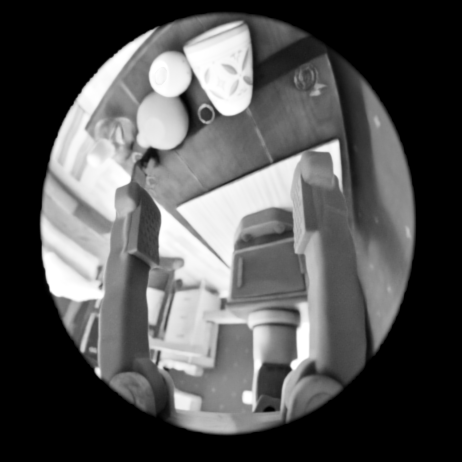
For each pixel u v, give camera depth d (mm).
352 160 468
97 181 1121
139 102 295
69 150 935
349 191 386
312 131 303
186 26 206
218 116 303
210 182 415
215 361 1834
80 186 1171
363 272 733
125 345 57
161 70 203
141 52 234
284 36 206
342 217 68
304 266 345
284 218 416
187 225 546
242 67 193
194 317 1813
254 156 355
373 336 690
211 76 197
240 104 234
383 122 221
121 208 86
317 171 73
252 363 1614
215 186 423
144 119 254
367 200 439
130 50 571
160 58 198
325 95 256
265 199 420
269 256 397
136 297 72
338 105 263
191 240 1517
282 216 419
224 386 1618
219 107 243
